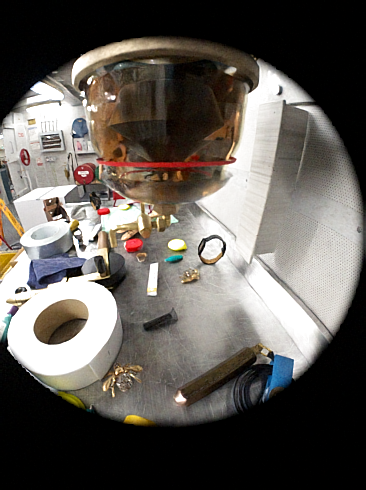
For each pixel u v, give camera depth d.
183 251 0.461
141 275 0.378
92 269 0.351
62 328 0.260
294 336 0.232
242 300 0.314
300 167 0.240
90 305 0.243
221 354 0.228
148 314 0.291
